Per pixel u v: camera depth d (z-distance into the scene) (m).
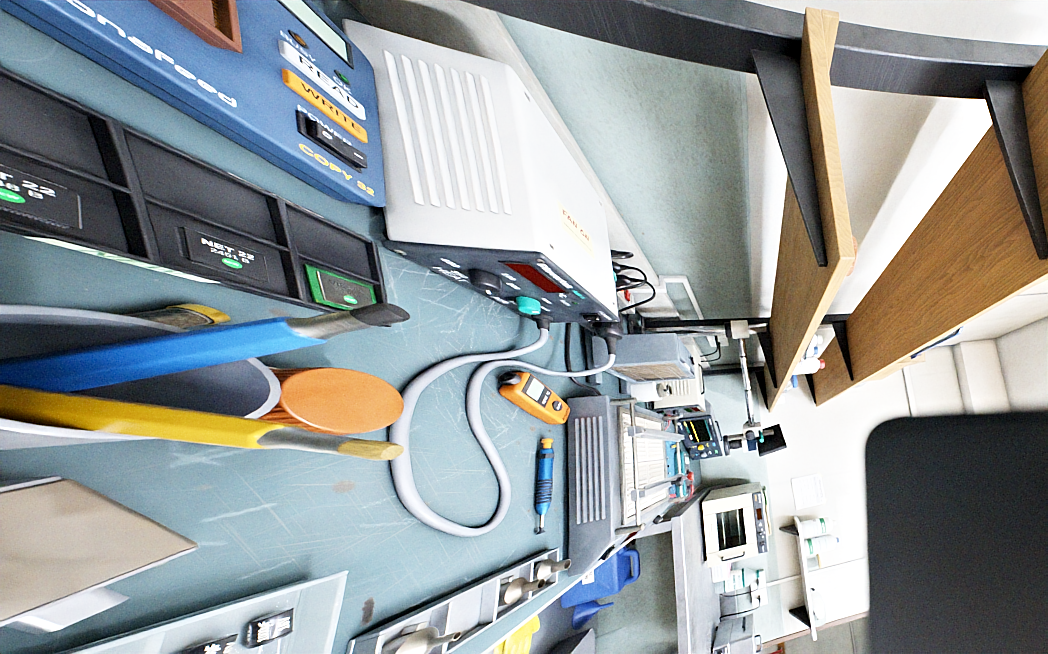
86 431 0.128
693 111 0.393
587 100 0.375
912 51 0.320
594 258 0.379
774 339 0.823
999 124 0.350
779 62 0.299
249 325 0.143
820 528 1.397
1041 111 0.344
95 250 0.168
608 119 0.394
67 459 0.159
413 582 0.253
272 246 0.210
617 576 1.086
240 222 0.204
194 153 0.200
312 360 0.218
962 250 0.460
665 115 0.394
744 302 0.896
